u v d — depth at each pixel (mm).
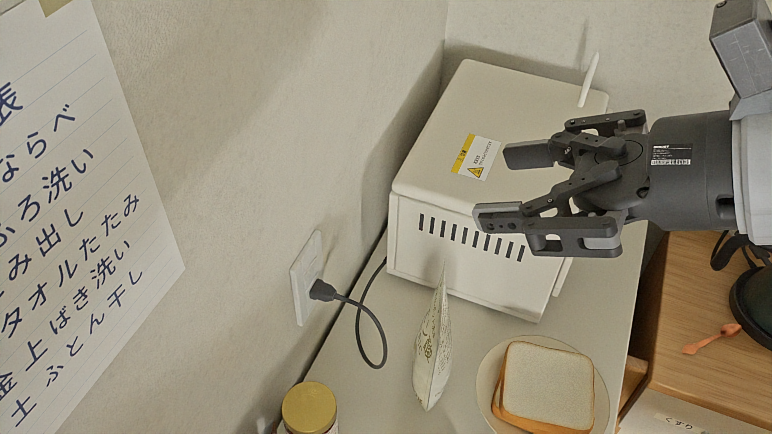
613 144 423
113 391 459
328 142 720
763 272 1002
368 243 1031
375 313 955
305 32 579
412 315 954
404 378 883
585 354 915
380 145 924
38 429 391
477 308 966
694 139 368
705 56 951
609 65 1021
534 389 823
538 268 846
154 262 456
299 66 589
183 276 504
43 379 381
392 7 789
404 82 944
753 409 917
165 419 548
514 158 495
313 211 741
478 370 874
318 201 747
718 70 959
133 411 494
